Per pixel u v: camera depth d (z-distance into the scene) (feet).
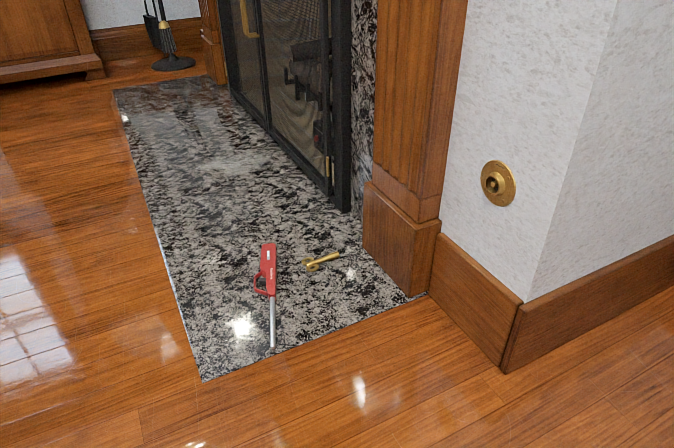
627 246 2.445
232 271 3.154
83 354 2.607
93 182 4.210
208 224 3.611
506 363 2.412
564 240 2.088
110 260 3.291
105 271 3.194
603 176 1.957
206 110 5.553
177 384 2.441
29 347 2.649
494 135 2.111
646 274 2.648
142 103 5.788
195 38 7.879
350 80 3.102
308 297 2.941
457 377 2.456
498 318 2.370
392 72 2.474
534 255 2.091
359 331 2.728
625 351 2.571
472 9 2.013
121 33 7.338
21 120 5.463
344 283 3.043
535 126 1.884
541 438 2.166
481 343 2.569
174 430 2.227
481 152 2.221
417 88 2.292
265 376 2.478
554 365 2.505
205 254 3.308
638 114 1.836
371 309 2.849
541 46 1.750
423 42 2.153
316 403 2.342
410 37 2.227
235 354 2.580
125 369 2.521
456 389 2.396
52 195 4.034
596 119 1.721
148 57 7.561
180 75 6.738
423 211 2.611
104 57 7.392
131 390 2.412
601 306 2.576
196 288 3.021
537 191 1.971
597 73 1.585
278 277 3.099
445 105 2.277
